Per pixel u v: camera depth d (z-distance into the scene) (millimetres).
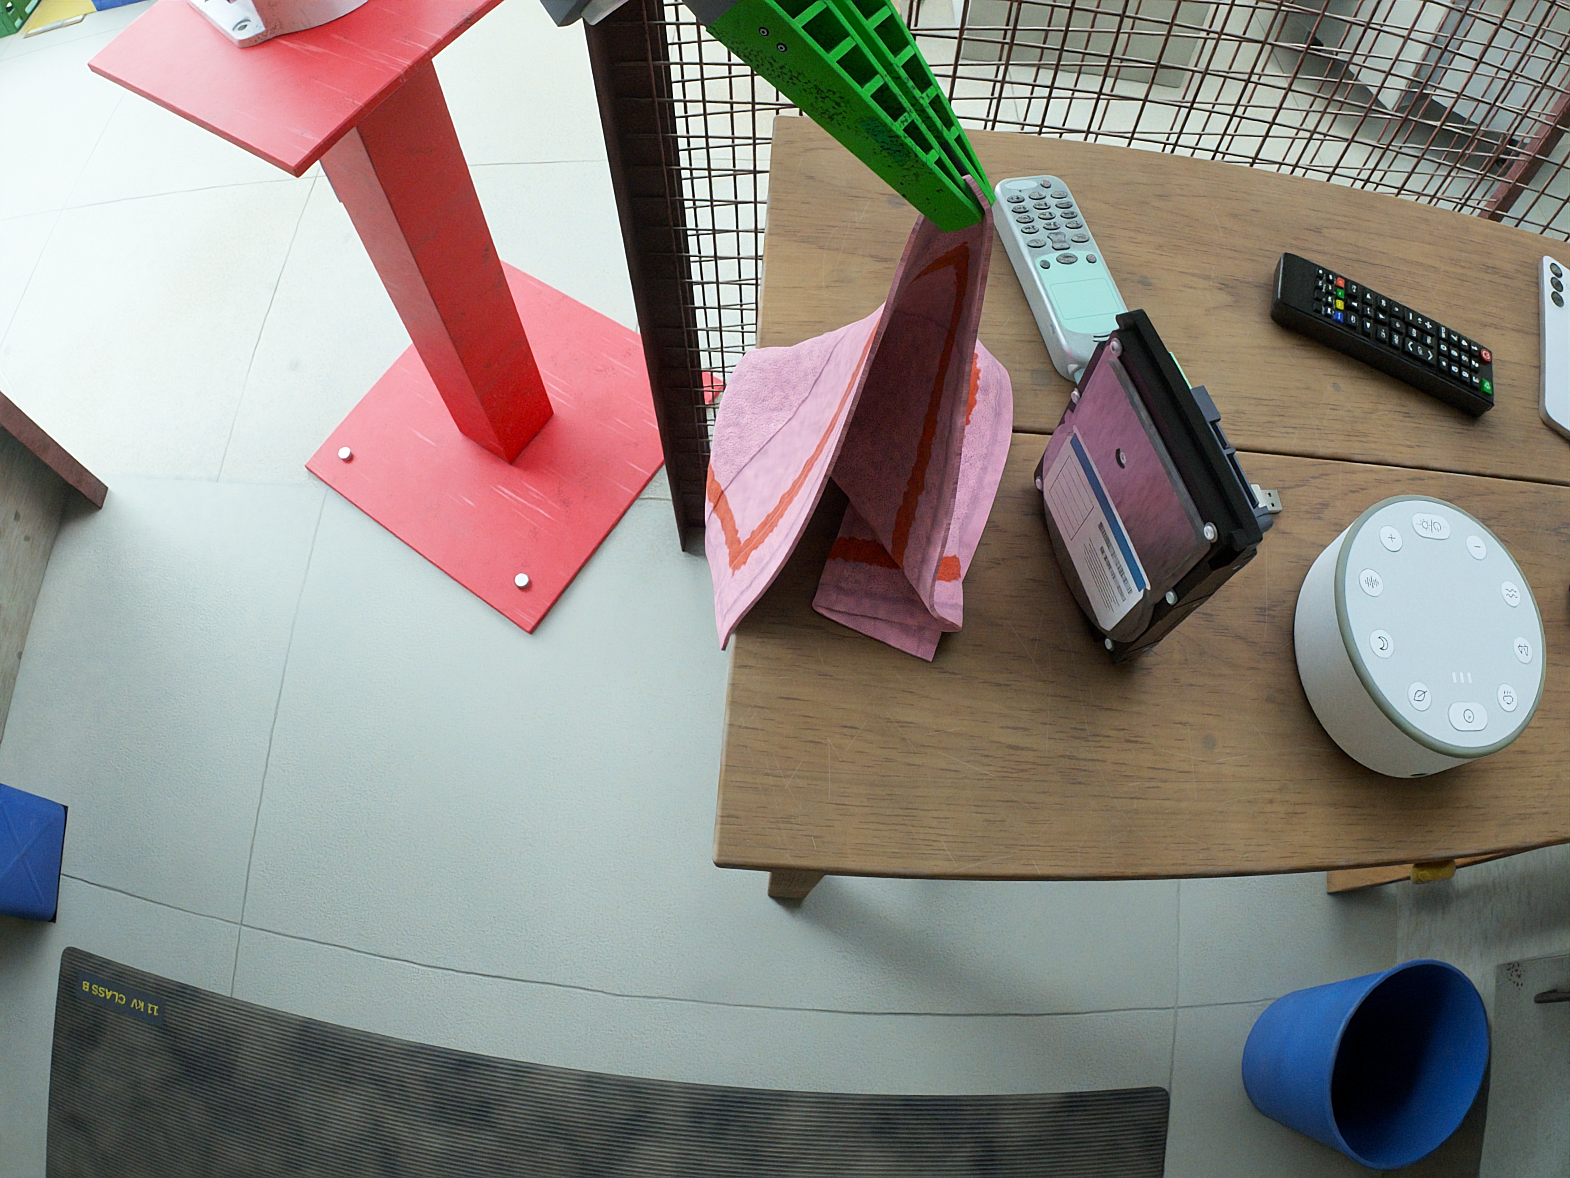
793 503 444
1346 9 1437
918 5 629
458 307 1075
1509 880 826
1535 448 481
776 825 424
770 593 470
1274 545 466
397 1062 1054
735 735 442
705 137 686
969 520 477
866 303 537
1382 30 494
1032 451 494
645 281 859
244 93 655
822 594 461
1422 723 360
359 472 1387
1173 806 416
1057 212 532
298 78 656
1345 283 512
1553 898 738
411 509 1358
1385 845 396
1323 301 507
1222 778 419
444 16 673
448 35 666
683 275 849
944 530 407
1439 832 395
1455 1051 788
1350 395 502
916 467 430
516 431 1341
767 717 445
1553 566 448
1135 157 580
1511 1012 578
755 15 287
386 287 1087
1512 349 512
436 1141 1011
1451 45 1334
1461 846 390
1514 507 466
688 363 964
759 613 466
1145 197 565
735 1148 1002
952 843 417
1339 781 412
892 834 420
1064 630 454
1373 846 397
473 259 1050
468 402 1255
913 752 435
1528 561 451
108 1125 999
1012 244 534
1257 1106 956
